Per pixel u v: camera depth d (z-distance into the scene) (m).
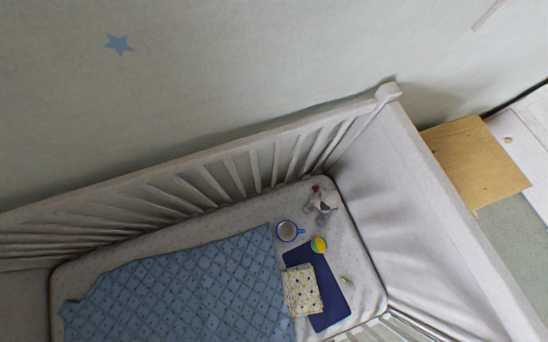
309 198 1.011
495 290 0.437
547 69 1.035
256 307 0.847
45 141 0.373
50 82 0.284
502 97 1.243
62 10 0.222
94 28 0.246
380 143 0.645
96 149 0.438
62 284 0.880
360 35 0.401
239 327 0.825
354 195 0.919
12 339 0.735
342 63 0.458
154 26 0.266
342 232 0.962
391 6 0.364
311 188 1.027
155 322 0.826
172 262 0.896
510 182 0.997
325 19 0.342
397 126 0.547
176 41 0.292
